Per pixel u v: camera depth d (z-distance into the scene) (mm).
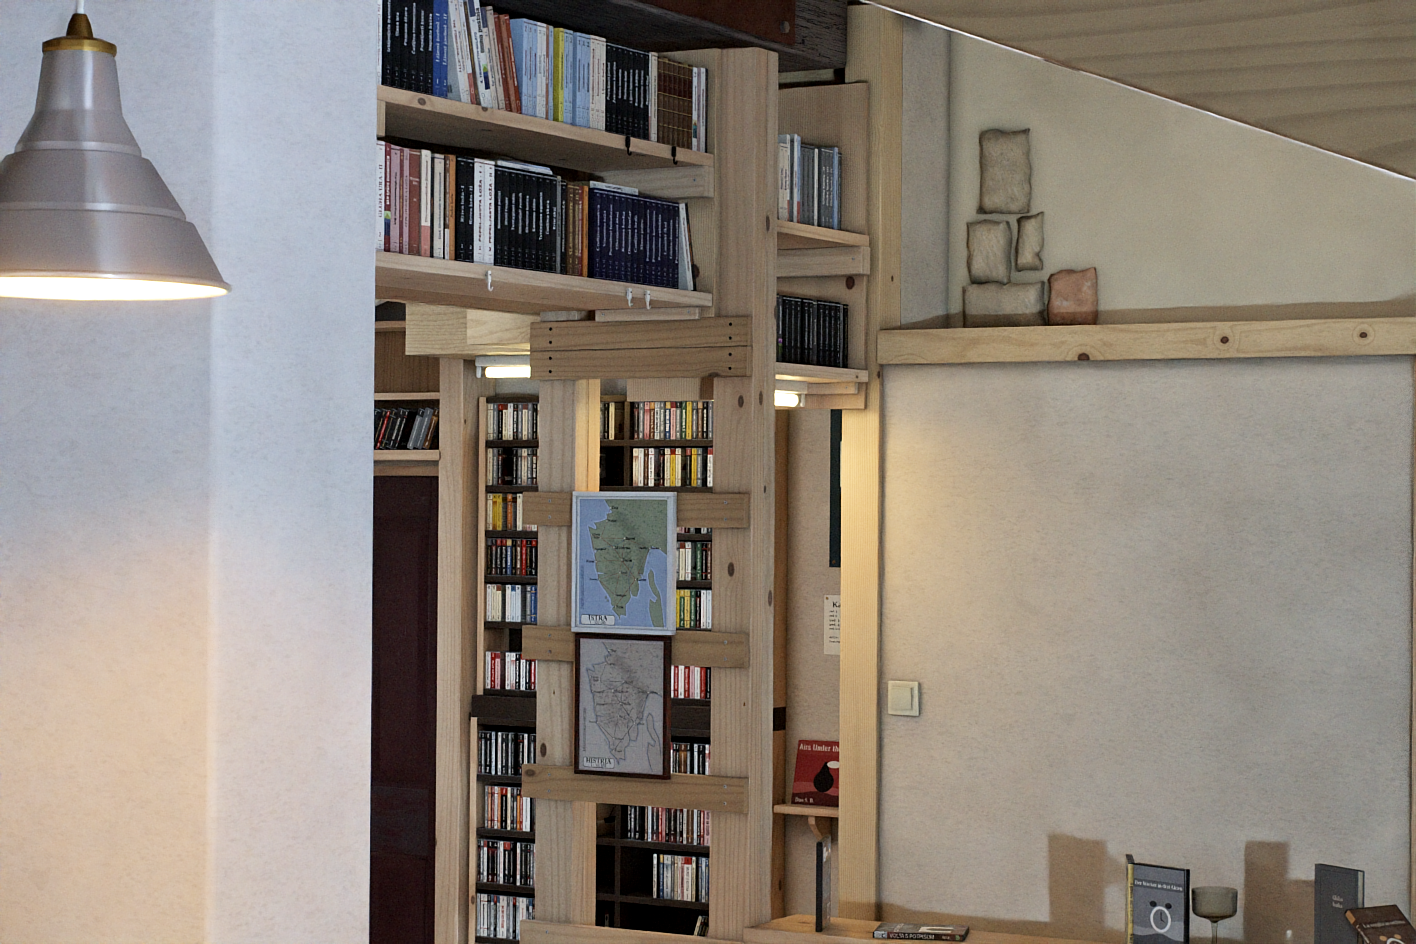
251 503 3653
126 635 3655
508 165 5577
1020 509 6673
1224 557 6417
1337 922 5654
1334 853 6281
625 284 5914
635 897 8136
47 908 3709
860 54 6876
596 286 5820
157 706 3631
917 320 7015
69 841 3694
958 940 6005
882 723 6851
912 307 6992
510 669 8414
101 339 3678
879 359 6825
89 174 2398
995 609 6703
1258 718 6373
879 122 6849
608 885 8371
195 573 3606
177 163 3625
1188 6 1242
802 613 8061
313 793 3763
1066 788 6607
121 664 3658
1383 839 6226
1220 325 6390
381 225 5225
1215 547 6428
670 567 6240
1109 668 6555
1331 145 1209
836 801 7950
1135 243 6908
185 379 3616
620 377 6335
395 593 8795
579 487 6434
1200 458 6448
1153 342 6471
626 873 8195
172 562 3622
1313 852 6306
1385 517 6231
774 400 6268
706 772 8031
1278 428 6356
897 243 6922
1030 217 7042
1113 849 6546
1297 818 6325
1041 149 7036
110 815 3664
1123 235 6924
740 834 6193
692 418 8103
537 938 6433
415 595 8756
